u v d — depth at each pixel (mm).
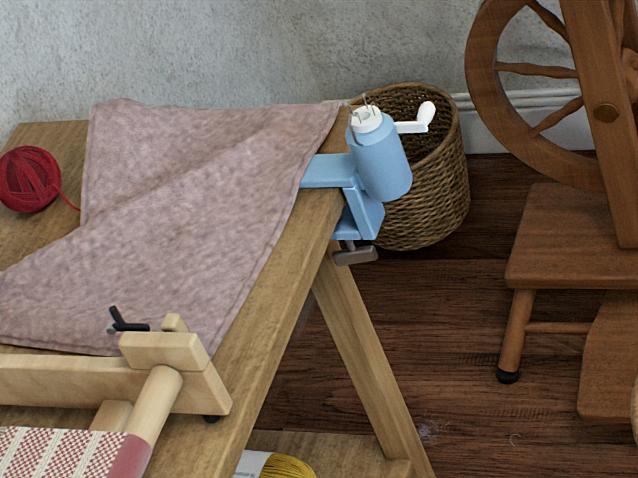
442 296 2500
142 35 2212
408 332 2463
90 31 2087
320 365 2472
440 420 2302
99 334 1525
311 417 2393
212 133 1735
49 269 1626
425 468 2019
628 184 2101
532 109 2628
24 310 1590
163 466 1376
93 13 2094
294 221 1576
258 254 1549
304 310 2583
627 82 2026
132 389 1394
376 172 1553
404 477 1958
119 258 1610
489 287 2480
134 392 1397
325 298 1787
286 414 2415
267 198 1608
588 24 1923
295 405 2423
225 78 2445
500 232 2569
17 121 1931
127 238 1626
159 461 1382
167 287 1553
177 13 2306
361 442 2026
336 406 2393
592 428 2197
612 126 2033
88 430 1396
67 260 1621
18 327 1574
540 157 2196
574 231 2258
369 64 2688
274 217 1582
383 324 2496
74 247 1629
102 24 2114
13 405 1504
